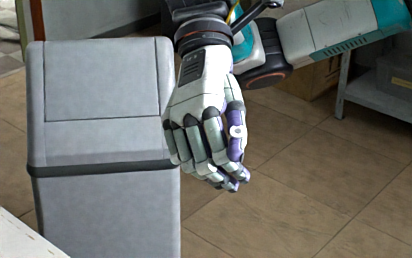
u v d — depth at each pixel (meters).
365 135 2.785
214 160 0.612
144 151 1.441
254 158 2.608
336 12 0.946
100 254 1.569
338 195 2.399
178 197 1.530
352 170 2.547
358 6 0.933
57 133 1.424
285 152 2.653
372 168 2.562
